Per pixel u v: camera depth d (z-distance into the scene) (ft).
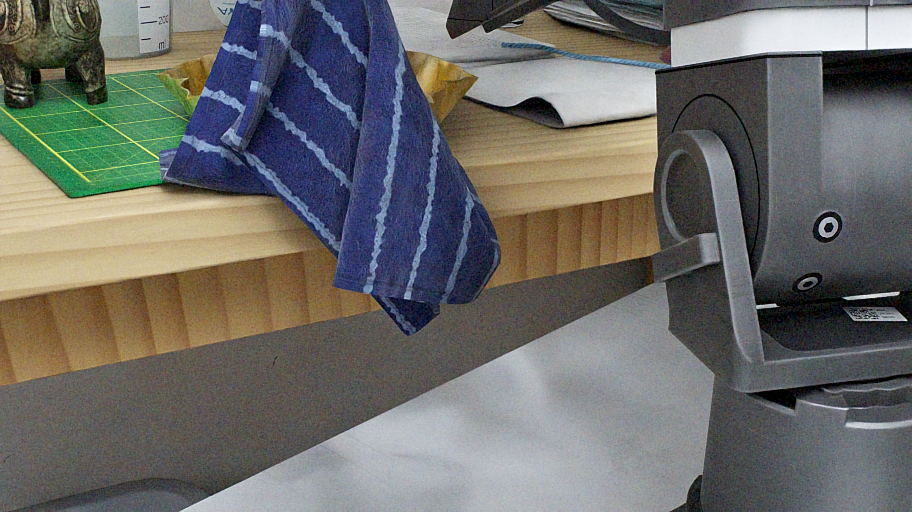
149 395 4.023
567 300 4.885
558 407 1.350
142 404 4.021
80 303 2.192
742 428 0.942
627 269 5.003
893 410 0.902
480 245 2.032
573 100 2.517
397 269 1.937
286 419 4.355
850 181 0.872
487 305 4.668
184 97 2.383
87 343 2.227
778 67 0.845
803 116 0.855
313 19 1.912
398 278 1.944
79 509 3.655
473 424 1.306
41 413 3.839
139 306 2.256
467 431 1.291
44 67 2.482
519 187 2.290
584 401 1.366
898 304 1.027
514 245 2.689
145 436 4.071
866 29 0.872
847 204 0.873
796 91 0.851
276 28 1.761
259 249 2.040
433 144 1.945
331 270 2.455
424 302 2.023
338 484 1.180
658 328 1.576
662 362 1.473
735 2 0.871
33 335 2.166
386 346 4.478
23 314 2.142
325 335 4.315
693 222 0.941
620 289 5.023
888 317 0.997
